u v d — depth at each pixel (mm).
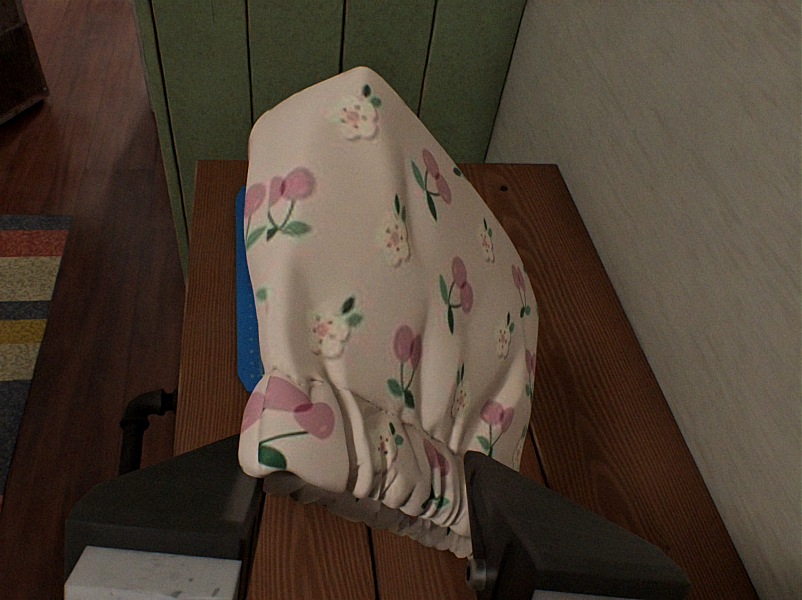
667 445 561
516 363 210
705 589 484
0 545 1222
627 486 531
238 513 107
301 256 140
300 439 125
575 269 686
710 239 528
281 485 132
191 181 1014
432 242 168
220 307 594
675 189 572
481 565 135
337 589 451
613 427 565
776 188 458
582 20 728
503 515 128
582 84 733
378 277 151
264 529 471
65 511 1276
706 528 516
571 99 761
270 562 456
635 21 624
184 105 917
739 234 495
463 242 183
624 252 658
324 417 130
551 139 818
